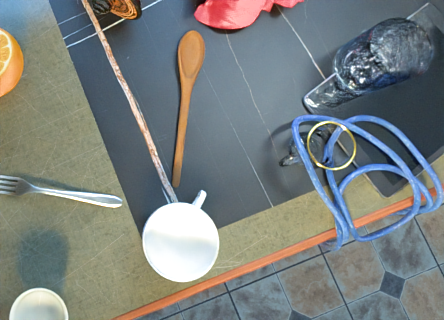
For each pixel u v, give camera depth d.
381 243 1.591
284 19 0.800
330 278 1.571
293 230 0.735
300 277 1.572
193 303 1.558
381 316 1.548
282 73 0.782
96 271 0.725
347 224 0.726
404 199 0.744
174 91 0.777
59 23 0.800
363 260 1.581
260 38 0.794
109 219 0.739
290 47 0.790
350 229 0.727
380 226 1.602
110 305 0.715
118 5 0.756
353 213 0.739
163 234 0.727
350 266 1.578
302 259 1.583
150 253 0.709
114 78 0.782
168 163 0.755
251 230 0.735
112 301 0.716
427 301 1.556
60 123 0.768
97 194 0.744
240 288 1.566
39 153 0.759
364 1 0.805
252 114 0.769
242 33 0.795
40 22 0.801
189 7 0.805
